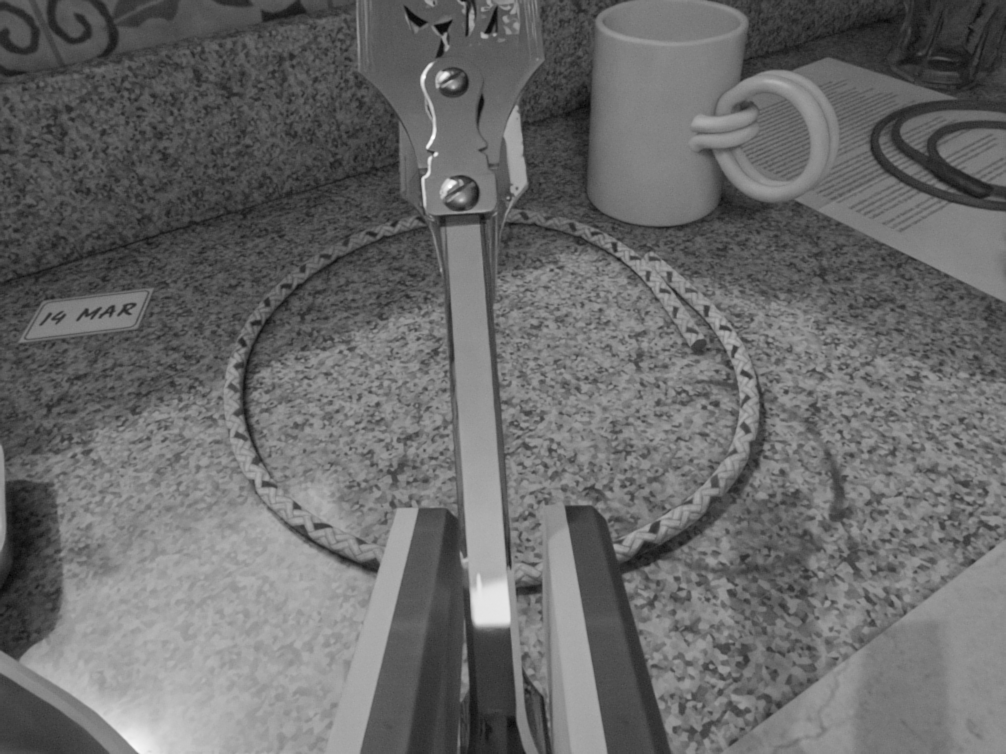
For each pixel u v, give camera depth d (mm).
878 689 203
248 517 263
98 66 353
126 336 347
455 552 91
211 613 234
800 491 259
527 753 80
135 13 364
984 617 217
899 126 466
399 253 390
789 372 306
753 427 273
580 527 93
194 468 282
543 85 492
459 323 90
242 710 210
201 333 346
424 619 75
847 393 294
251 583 242
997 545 238
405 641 72
